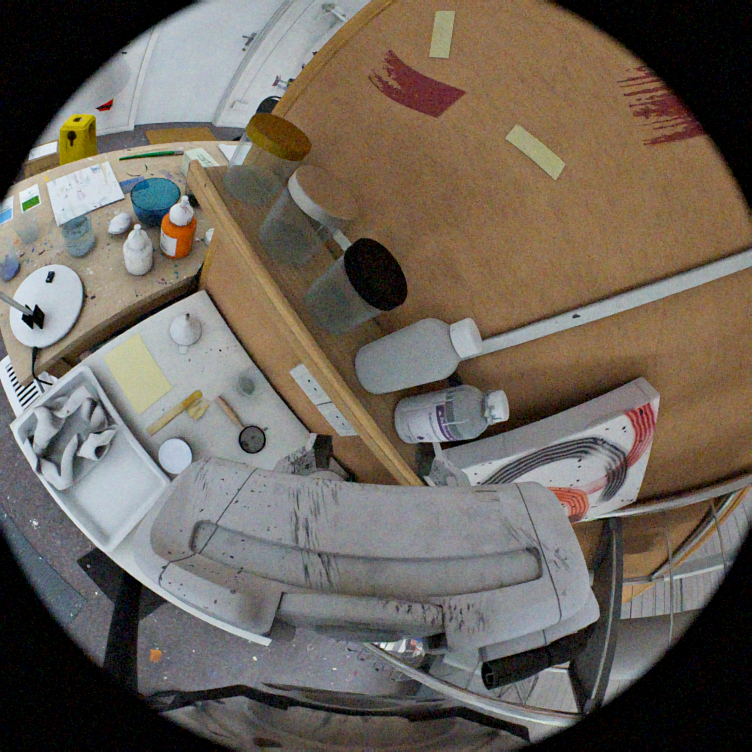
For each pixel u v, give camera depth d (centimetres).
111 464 25.0
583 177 11.1
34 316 13.5
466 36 6.7
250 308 43.6
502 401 20.5
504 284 20.7
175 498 7.2
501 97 10.1
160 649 35.4
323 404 42.5
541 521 7.7
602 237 13.1
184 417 39.1
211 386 45.1
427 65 10.2
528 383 25.1
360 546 7.3
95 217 25.1
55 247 17.7
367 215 23.0
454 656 22.2
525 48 5.6
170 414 36.9
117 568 45.0
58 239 18.0
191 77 64.8
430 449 14.1
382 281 18.9
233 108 122.0
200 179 14.8
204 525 7.0
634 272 12.6
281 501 8.8
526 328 21.3
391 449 24.5
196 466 9.4
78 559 31.5
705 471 12.5
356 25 8.0
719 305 7.1
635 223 10.4
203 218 48.9
